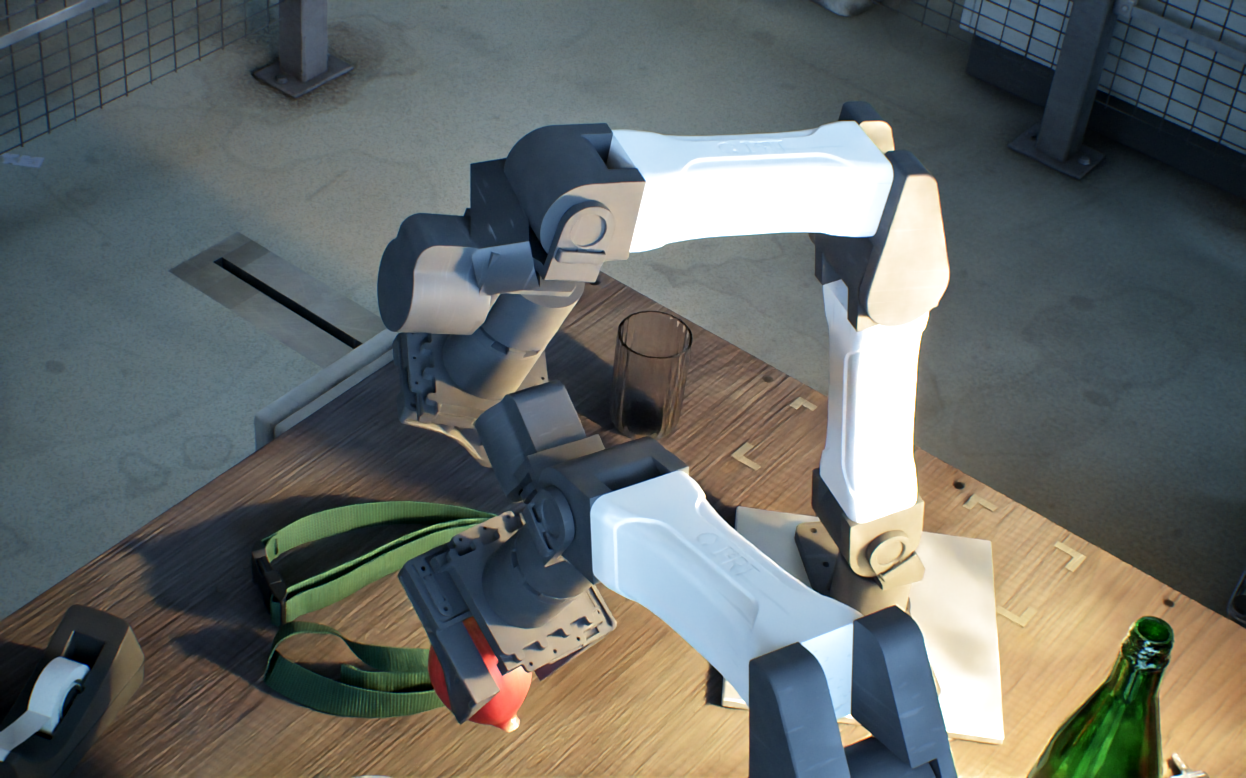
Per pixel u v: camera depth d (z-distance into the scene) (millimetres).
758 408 1841
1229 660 1653
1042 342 3032
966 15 3537
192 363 2808
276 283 2963
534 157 1228
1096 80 3342
